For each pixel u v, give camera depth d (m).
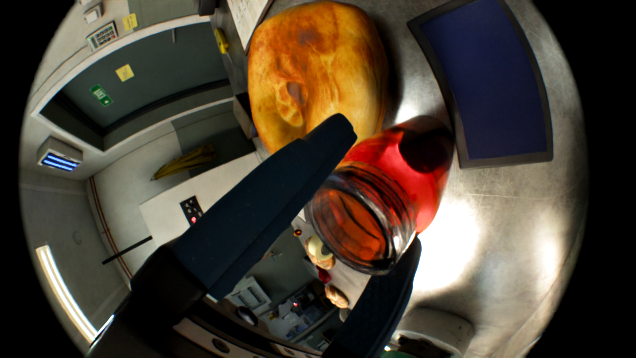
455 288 0.102
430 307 0.137
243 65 0.291
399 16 0.068
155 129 1.203
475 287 0.078
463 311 0.088
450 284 0.108
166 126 1.301
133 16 0.190
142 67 0.633
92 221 0.711
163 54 0.682
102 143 0.743
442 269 0.116
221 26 0.307
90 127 0.523
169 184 1.413
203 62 1.046
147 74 0.730
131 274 0.906
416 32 0.061
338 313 2.231
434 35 0.053
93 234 0.658
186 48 0.782
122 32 0.213
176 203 1.004
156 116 1.122
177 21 0.405
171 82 1.015
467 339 0.057
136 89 0.762
